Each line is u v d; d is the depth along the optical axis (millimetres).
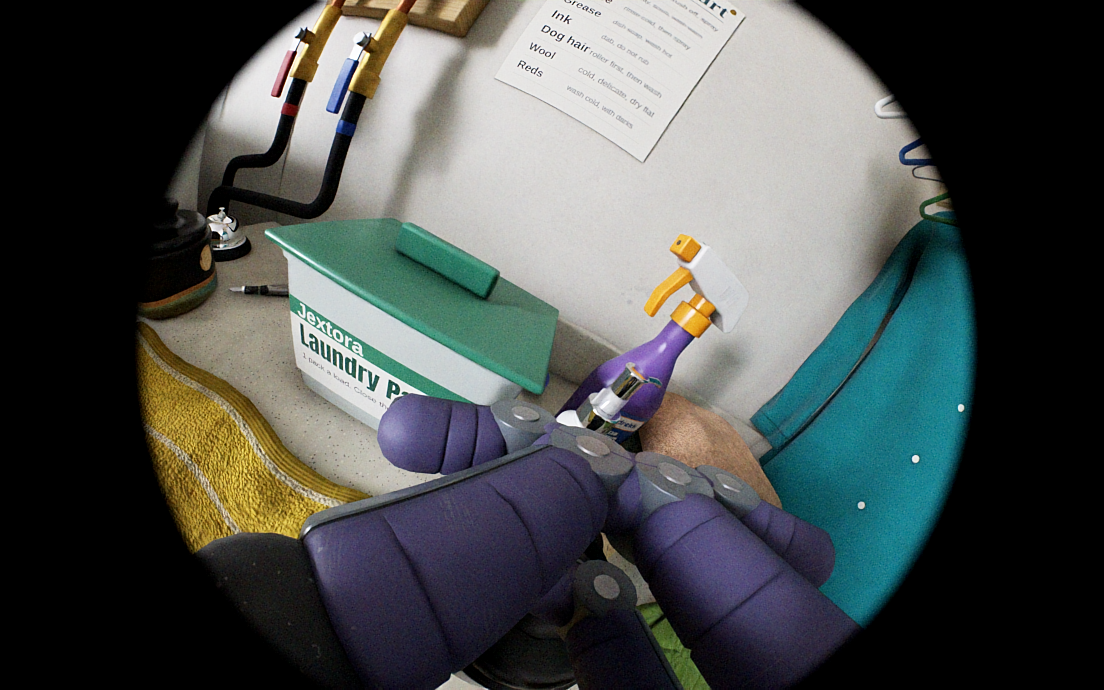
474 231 312
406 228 148
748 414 457
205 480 69
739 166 251
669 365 210
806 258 298
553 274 337
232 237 179
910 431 162
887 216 237
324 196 226
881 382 223
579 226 305
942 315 148
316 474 123
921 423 150
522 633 72
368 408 160
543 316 204
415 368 134
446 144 257
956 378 118
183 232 91
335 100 156
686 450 239
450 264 158
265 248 237
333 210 292
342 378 148
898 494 146
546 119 243
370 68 158
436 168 271
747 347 380
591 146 257
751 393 429
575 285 344
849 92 158
